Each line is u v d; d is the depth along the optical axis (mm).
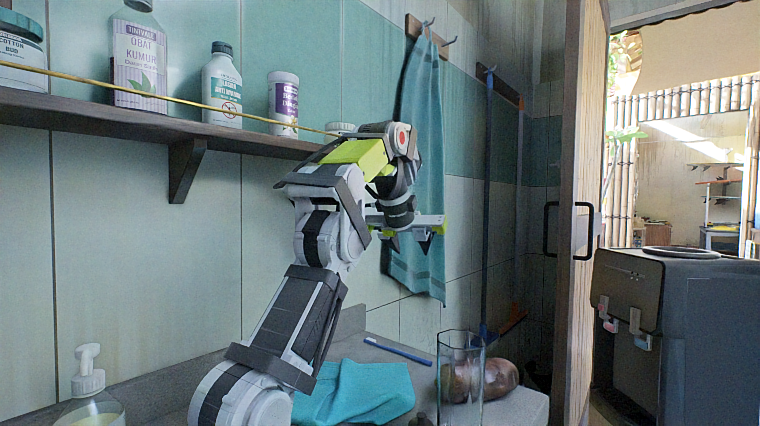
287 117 587
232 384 296
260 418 287
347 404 525
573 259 988
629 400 1058
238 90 529
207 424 284
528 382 1501
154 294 515
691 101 4029
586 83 1164
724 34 2693
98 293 463
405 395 555
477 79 1372
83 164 445
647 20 1711
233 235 607
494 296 1612
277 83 581
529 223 1996
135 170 490
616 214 4519
